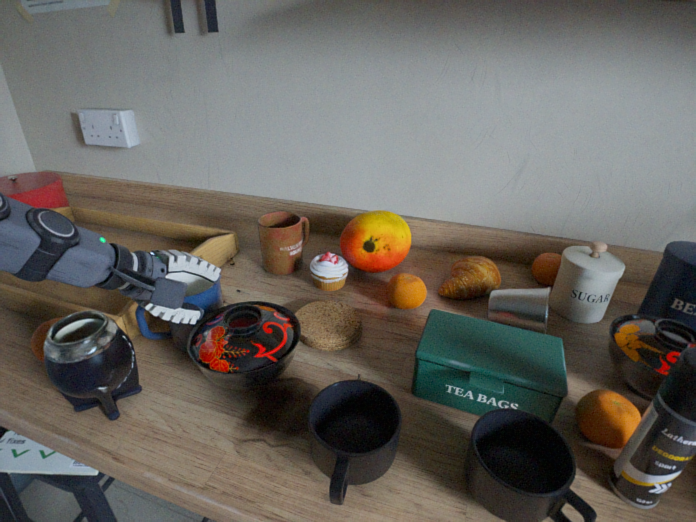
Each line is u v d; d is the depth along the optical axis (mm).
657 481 329
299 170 850
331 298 652
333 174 830
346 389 408
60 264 320
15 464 623
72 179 1059
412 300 599
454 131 714
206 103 844
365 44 691
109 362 399
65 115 986
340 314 584
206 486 367
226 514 356
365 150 784
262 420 436
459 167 741
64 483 609
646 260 691
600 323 600
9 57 955
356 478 347
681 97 579
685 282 515
